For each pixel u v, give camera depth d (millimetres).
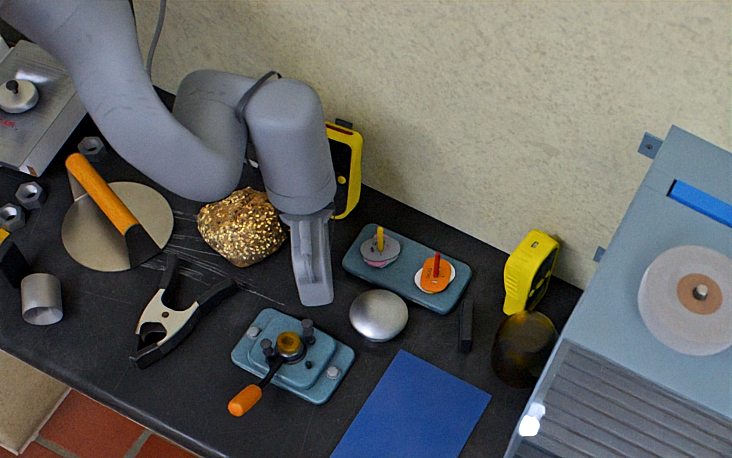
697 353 710
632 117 832
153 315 968
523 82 852
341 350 1014
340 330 1035
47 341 959
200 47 1019
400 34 865
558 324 1096
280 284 1045
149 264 1023
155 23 1013
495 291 1098
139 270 1017
